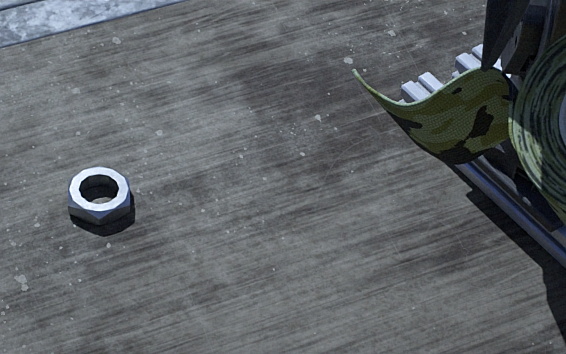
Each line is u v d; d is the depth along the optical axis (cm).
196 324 72.8
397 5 88.8
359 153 80.9
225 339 72.4
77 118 80.9
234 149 80.4
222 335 72.5
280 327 73.1
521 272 76.5
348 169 80.1
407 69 85.4
